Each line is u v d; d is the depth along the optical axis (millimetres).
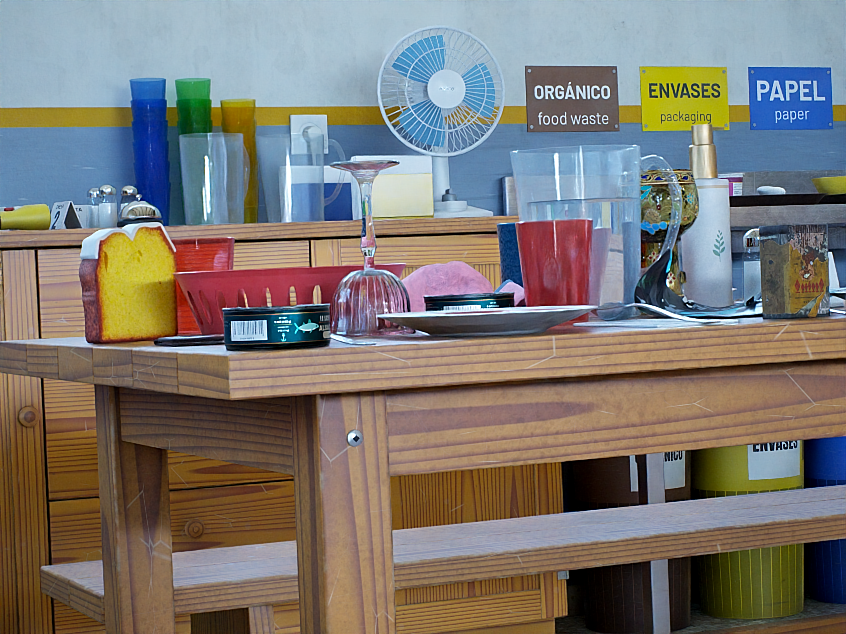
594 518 2728
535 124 4505
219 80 4190
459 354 1584
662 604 3979
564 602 4026
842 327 1742
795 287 1777
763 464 4388
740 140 4742
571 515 2772
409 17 4375
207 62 4179
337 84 4303
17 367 2107
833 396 1811
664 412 1735
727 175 4283
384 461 1611
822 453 4553
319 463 1589
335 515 1593
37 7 4026
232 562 2456
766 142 4773
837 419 1813
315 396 1589
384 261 3858
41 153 4030
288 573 2340
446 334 1682
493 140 4463
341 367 1541
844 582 4547
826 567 4572
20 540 3557
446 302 1825
